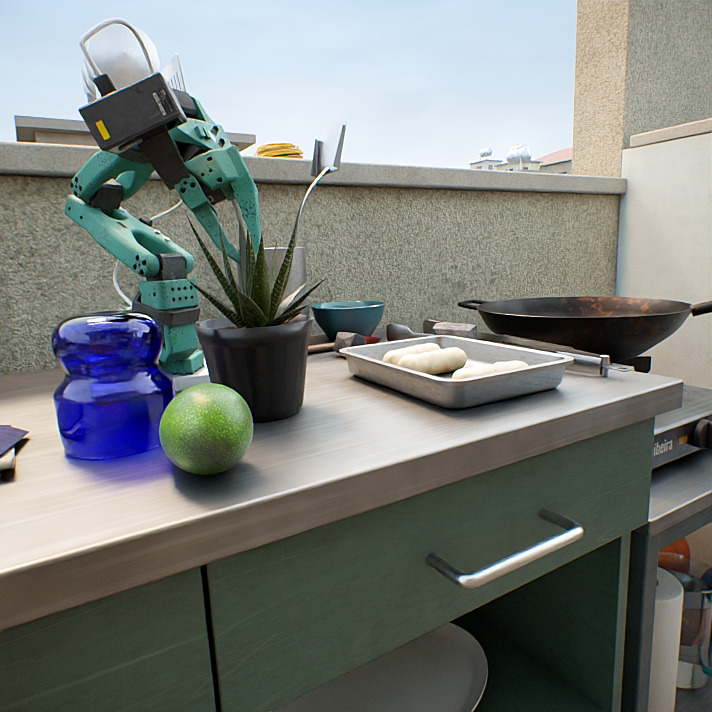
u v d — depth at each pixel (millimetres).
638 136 1321
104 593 271
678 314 775
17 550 264
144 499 316
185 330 555
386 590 395
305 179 908
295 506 322
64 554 260
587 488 509
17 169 699
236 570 329
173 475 349
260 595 341
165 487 331
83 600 266
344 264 993
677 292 1295
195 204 477
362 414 464
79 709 292
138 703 309
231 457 322
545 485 475
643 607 649
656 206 1310
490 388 469
